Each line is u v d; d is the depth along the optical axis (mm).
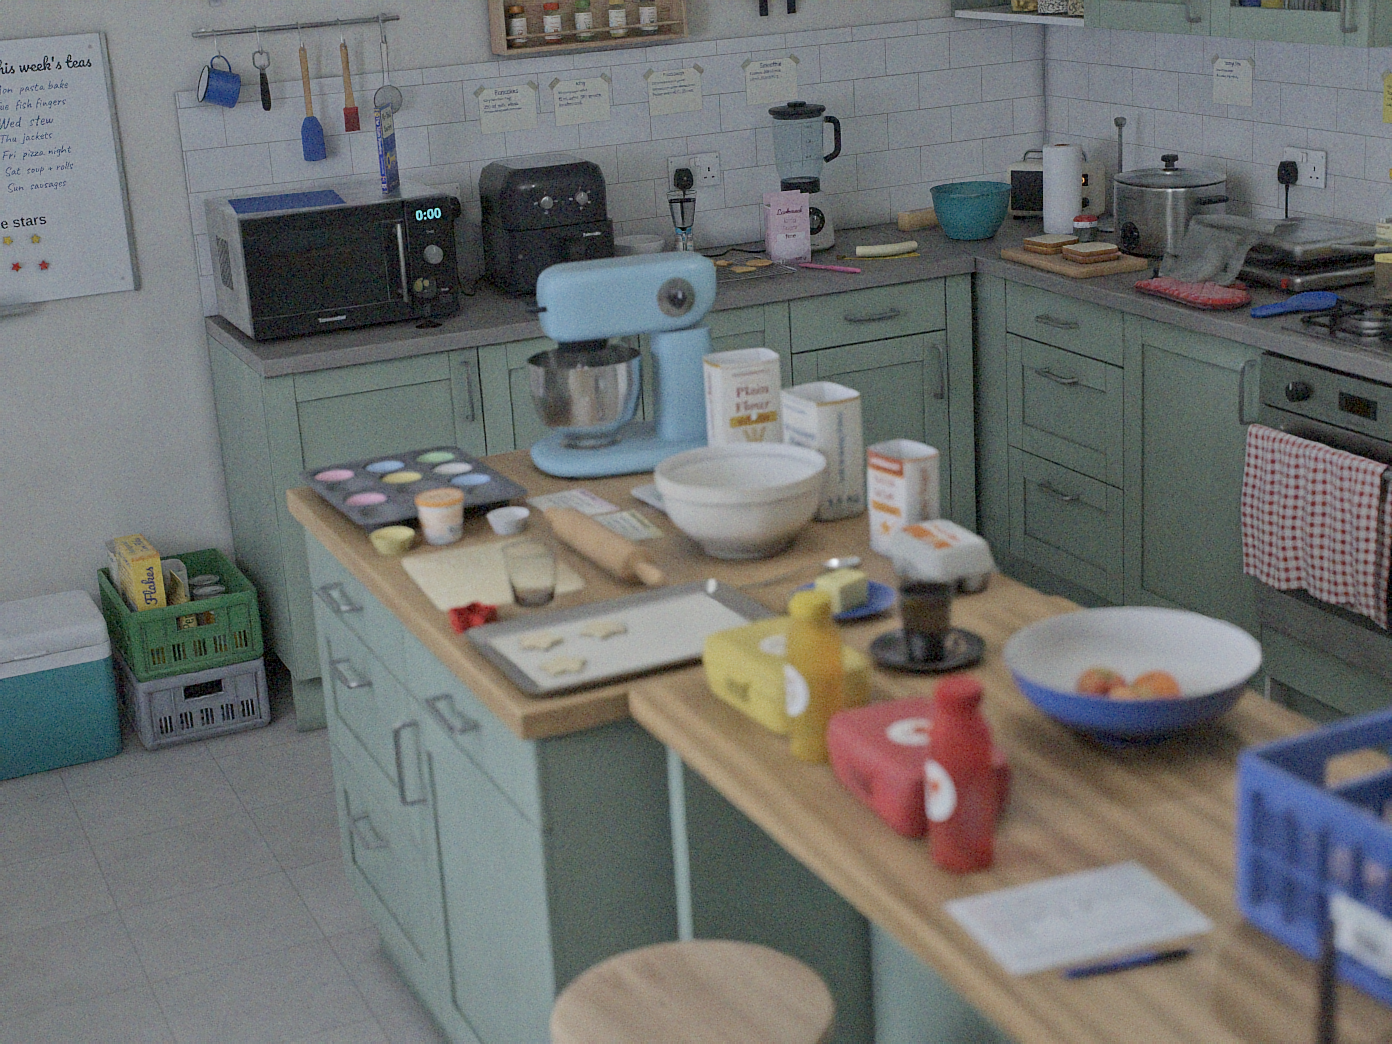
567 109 5462
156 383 5213
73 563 5238
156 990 3897
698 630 2906
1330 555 4224
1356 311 4323
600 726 2747
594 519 3263
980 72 5931
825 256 5505
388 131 5022
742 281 5248
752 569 3156
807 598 2412
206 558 5324
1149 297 4782
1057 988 1937
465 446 4959
